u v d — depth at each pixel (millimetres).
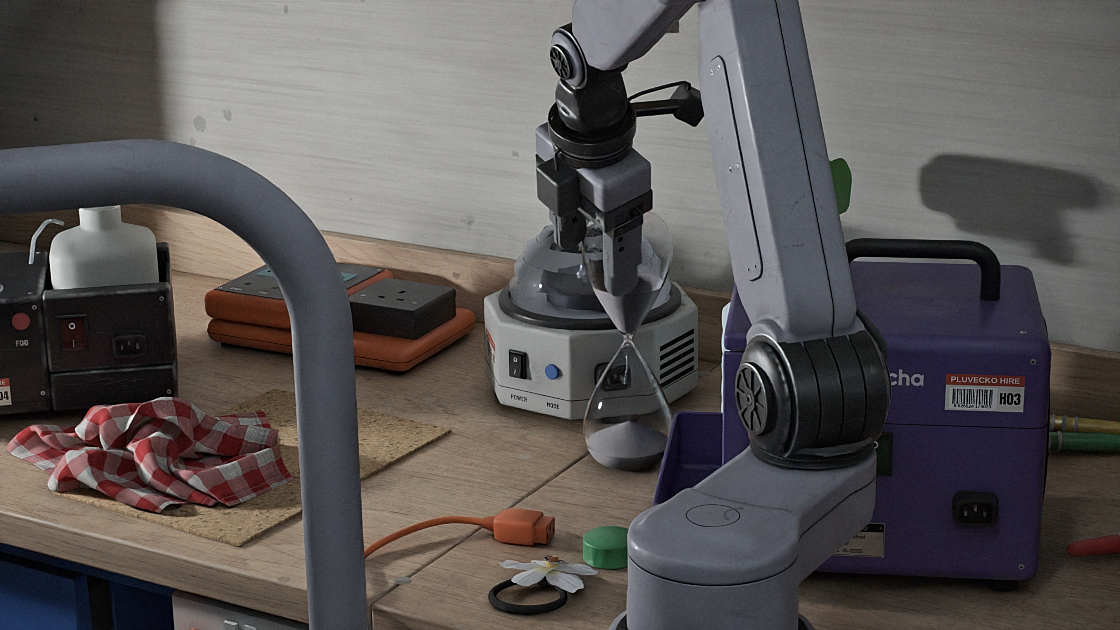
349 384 1104
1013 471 1559
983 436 1554
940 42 1910
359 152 2273
